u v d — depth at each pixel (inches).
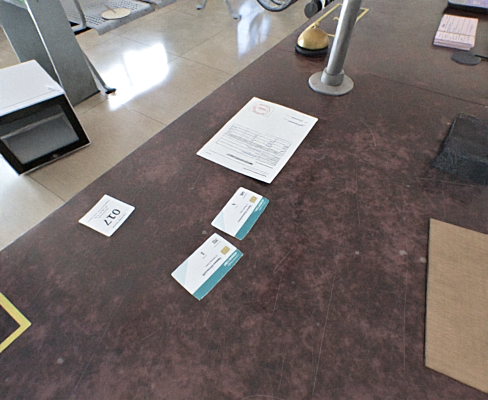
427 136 21.44
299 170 19.43
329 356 12.51
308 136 21.59
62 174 66.35
